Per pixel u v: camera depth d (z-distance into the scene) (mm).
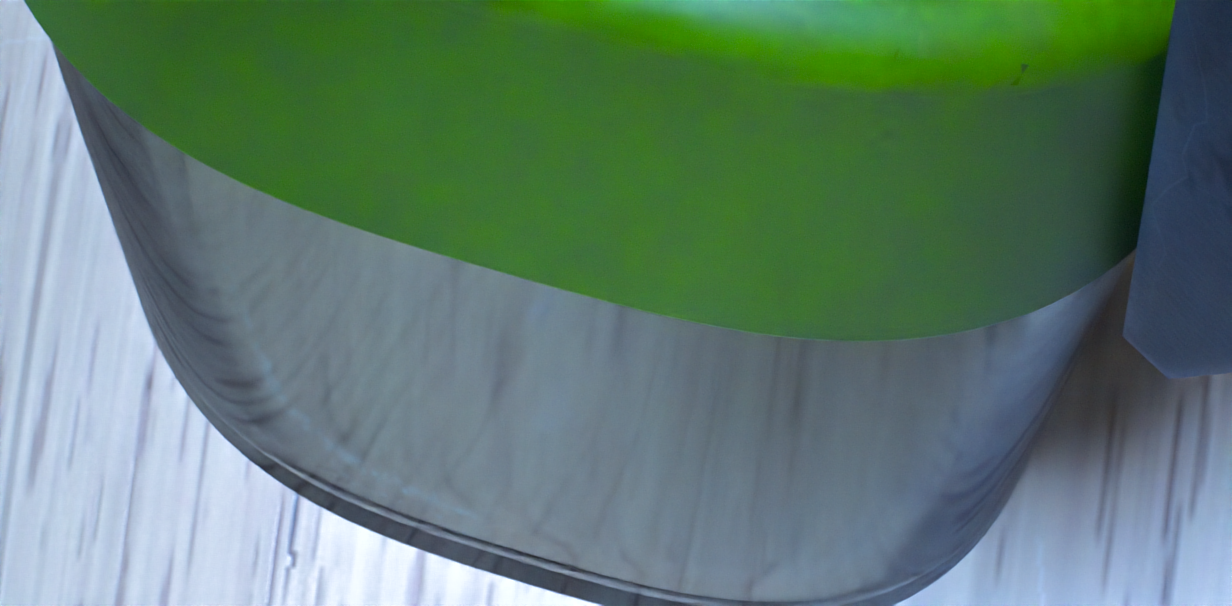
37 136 190
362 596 180
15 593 188
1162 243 81
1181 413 163
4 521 189
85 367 188
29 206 190
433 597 178
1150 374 164
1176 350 90
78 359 188
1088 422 165
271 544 182
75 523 187
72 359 188
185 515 184
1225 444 163
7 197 191
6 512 189
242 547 183
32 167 190
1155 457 164
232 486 183
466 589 177
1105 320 165
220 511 183
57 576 187
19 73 191
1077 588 165
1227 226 75
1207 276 80
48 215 189
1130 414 164
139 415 186
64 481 188
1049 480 166
